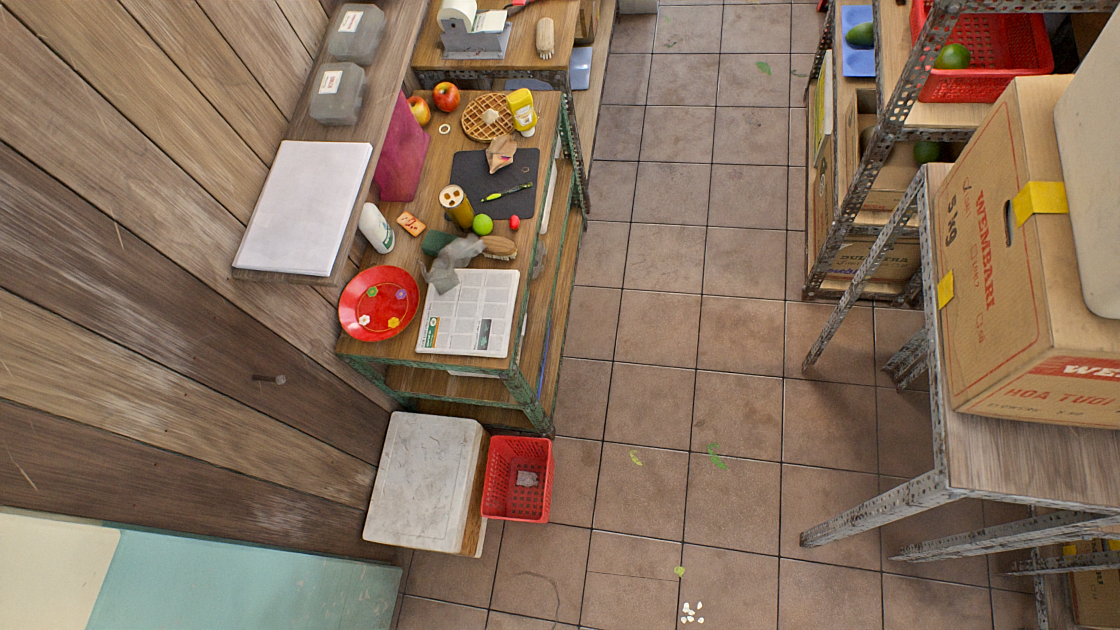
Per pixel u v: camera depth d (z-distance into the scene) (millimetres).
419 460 1966
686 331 2340
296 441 1548
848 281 2208
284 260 1257
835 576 1953
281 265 1254
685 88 2779
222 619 1280
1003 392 900
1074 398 877
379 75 1431
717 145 2637
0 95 824
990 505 1960
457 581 2124
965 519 1956
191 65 1129
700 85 2773
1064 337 749
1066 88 826
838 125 1973
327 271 1231
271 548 1504
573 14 1951
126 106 1008
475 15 1923
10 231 852
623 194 2616
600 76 2673
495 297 1650
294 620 1536
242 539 1380
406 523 1896
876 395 2143
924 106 1465
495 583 2102
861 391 2157
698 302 2378
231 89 1231
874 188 1748
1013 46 1446
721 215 2506
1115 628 1526
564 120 1970
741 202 2514
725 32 2867
